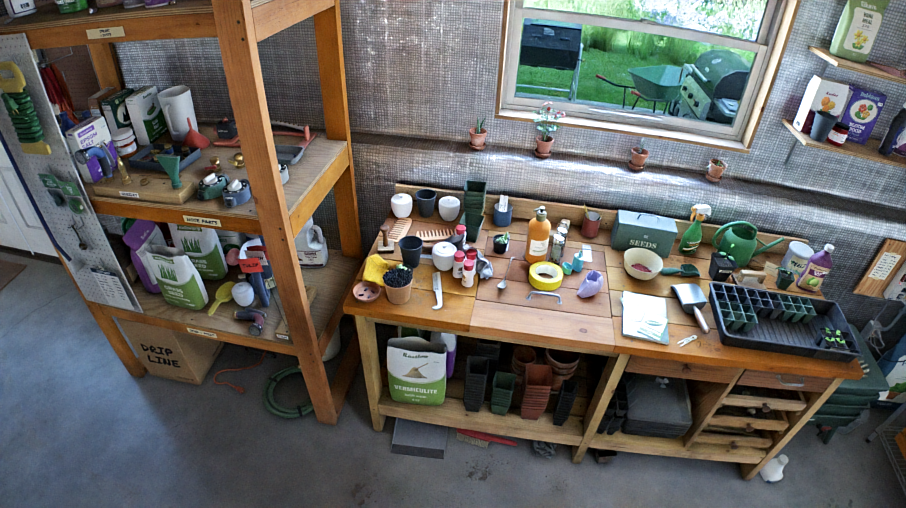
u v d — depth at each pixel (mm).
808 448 2064
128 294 1805
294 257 1521
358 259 2221
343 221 2104
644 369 1576
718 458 1871
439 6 1706
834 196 1856
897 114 1447
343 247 2202
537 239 1700
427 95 1949
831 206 1785
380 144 2002
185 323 1864
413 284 1669
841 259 1886
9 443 1877
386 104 2004
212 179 1485
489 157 1947
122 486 1813
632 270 1685
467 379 1830
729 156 1868
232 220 1453
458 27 1748
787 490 1899
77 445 1932
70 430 1988
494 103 1920
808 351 1412
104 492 1777
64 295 2717
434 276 1702
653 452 1904
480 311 1577
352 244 2181
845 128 1485
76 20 1076
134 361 2209
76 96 2173
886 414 2191
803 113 1579
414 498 1902
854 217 1770
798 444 2086
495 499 1910
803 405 1588
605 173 1893
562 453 2085
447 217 1955
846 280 1949
